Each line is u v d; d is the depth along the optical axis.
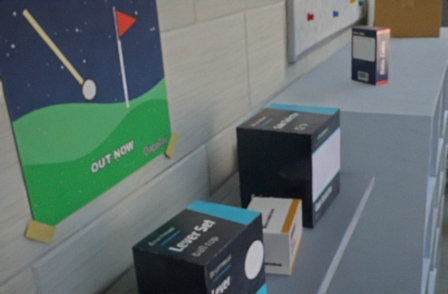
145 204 0.743
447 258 3.461
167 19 0.758
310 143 0.744
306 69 1.433
